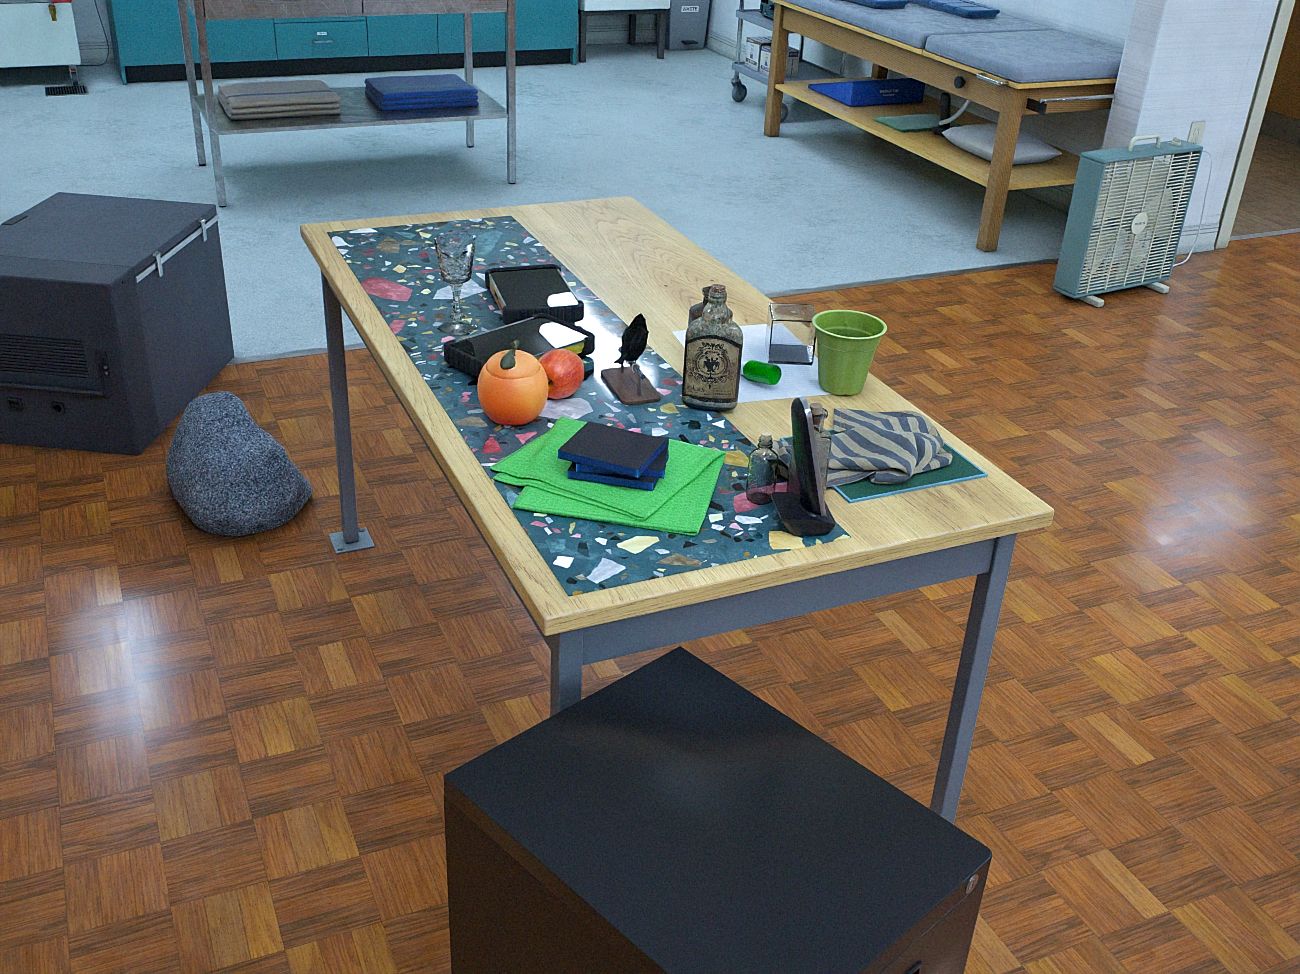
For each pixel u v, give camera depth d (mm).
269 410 3612
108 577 2869
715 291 1911
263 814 2261
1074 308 4592
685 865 1302
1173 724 2591
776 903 1264
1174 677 2727
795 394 2074
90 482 3225
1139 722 2592
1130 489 3441
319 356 3942
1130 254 4655
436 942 2037
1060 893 2186
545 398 1914
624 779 1407
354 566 2951
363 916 2075
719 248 4979
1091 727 2571
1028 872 2224
